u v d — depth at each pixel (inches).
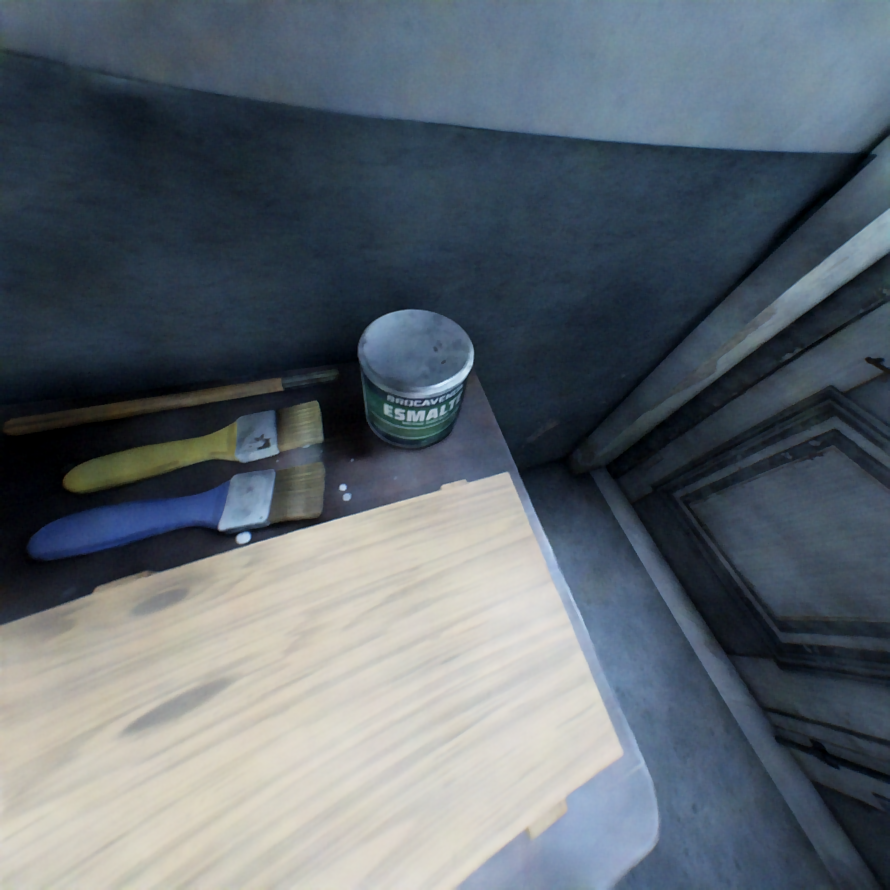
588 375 30.45
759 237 22.18
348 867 7.53
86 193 10.04
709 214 18.95
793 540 30.27
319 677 9.07
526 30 10.28
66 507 12.06
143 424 14.31
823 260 21.36
